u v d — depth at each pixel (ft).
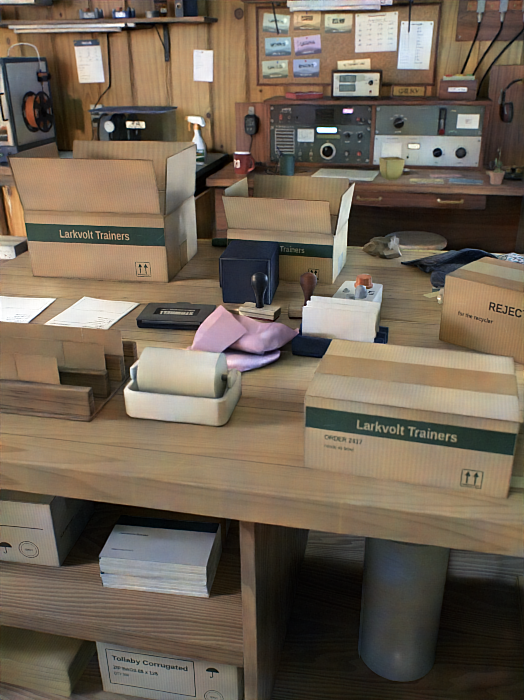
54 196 3.951
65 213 4.013
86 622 2.871
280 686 3.218
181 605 2.950
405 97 10.294
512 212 11.252
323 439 2.218
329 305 3.081
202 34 11.369
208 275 4.206
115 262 4.084
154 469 2.287
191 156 4.261
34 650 3.491
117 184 3.831
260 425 2.543
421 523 2.081
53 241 4.099
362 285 3.469
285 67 11.259
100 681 3.561
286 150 10.852
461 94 10.103
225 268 3.663
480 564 3.954
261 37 11.154
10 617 2.936
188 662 3.299
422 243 10.315
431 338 3.273
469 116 10.077
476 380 2.239
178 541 3.075
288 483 2.206
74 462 2.331
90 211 3.973
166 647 2.801
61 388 2.552
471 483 2.128
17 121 11.050
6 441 2.460
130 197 3.869
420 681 3.234
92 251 4.081
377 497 2.132
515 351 2.991
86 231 4.034
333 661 3.345
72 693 3.497
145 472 2.271
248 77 11.503
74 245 4.086
